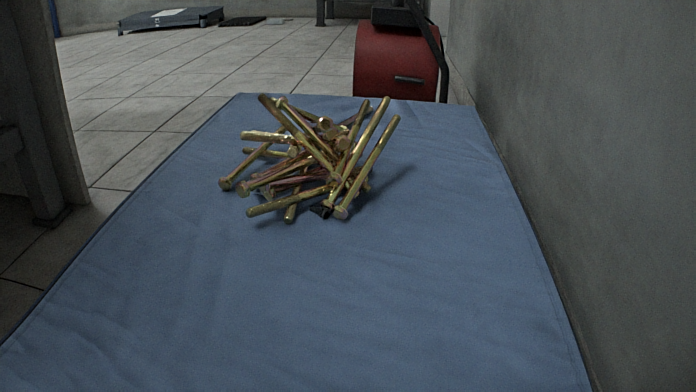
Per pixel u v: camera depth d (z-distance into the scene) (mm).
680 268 235
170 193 430
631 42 310
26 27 515
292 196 395
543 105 550
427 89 840
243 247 356
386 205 423
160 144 935
